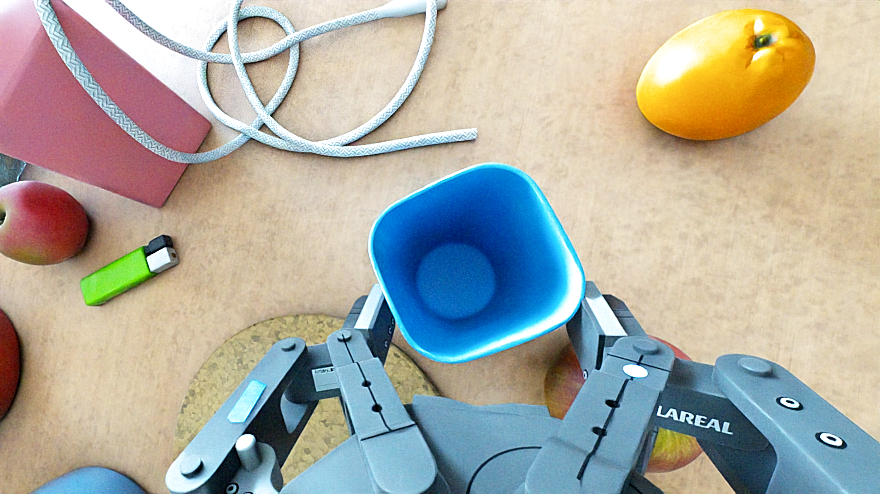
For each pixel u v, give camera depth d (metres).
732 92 0.166
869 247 0.182
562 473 0.065
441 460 0.080
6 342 0.307
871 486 0.061
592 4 0.225
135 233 0.298
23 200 0.261
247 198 0.275
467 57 0.242
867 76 0.188
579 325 0.127
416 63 0.242
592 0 0.226
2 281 0.332
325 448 0.232
